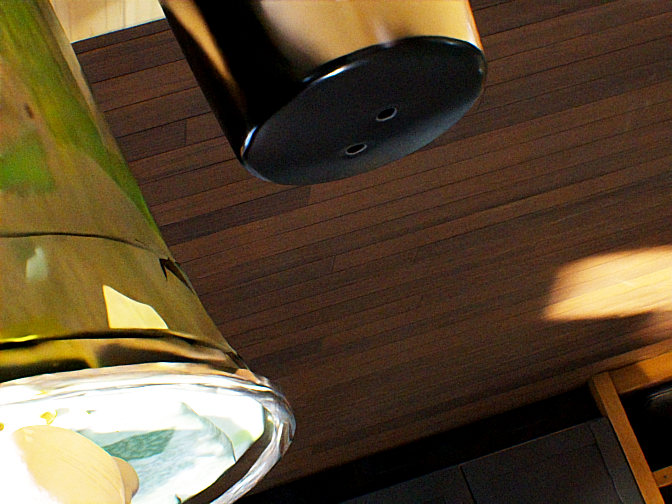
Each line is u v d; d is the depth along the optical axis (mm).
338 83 262
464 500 4310
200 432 228
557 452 4381
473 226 3170
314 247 2987
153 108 2328
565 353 4187
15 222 206
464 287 3466
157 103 2319
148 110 2328
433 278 3351
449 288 3439
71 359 195
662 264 3804
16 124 216
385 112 276
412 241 3128
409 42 262
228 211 2722
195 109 2373
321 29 261
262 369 3484
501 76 2626
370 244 3069
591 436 4406
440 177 2902
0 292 198
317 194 2785
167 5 282
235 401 226
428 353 3786
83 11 357
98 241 212
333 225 2927
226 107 272
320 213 2860
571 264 3576
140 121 2348
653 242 3638
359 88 264
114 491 147
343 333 3459
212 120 2421
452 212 3068
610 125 2960
